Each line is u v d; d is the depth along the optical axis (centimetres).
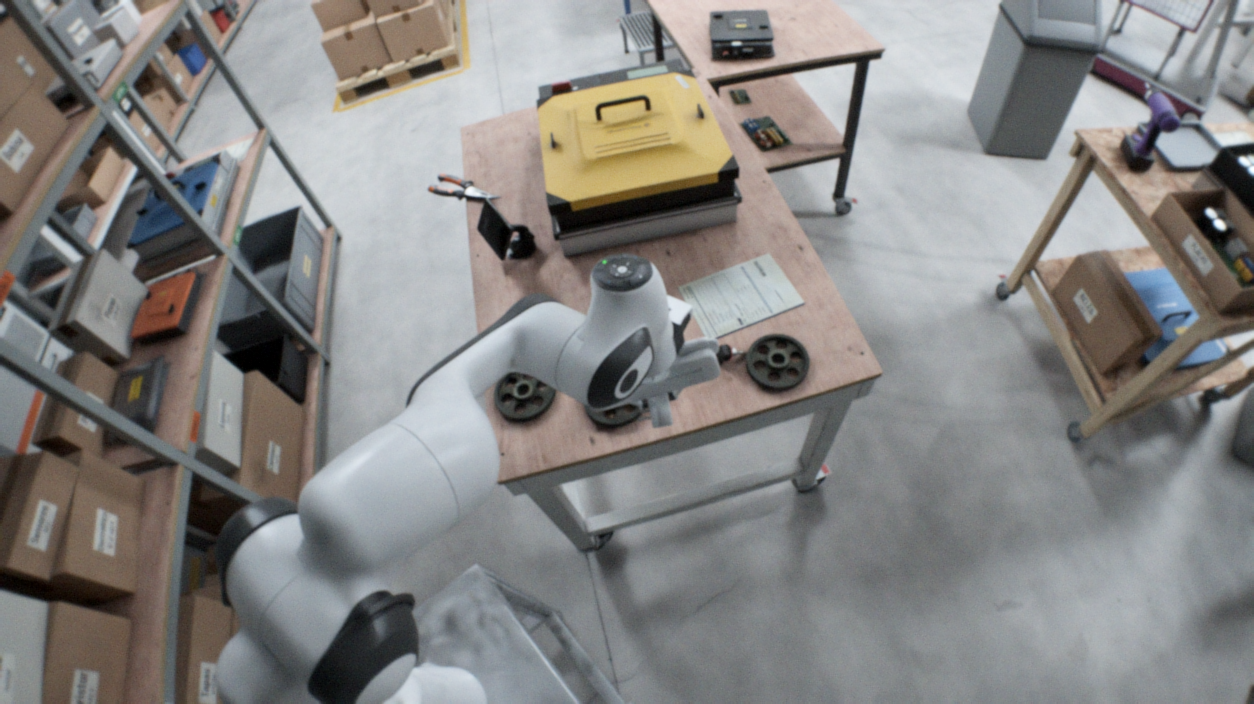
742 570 161.3
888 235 224.3
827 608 151.9
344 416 205.9
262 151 198.7
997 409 177.6
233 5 463.8
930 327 198.4
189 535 159.8
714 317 112.3
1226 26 200.9
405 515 42.5
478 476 48.2
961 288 206.1
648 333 67.1
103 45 124.1
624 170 115.4
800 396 101.0
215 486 133.9
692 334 110.8
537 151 147.9
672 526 171.2
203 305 150.6
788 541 164.3
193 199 162.6
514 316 67.9
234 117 357.5
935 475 168.8
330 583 40.8
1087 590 141.0
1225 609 127.8
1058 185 231.0
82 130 106.1
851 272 216.0
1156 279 166.8
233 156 195.1
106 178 277.2
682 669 147.6
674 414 102.0
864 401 186.1
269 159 315.0
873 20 323.3
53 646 78.2
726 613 154.9
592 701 145.0
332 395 211.8
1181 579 136.1
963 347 192.2
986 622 142.1
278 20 457.5
